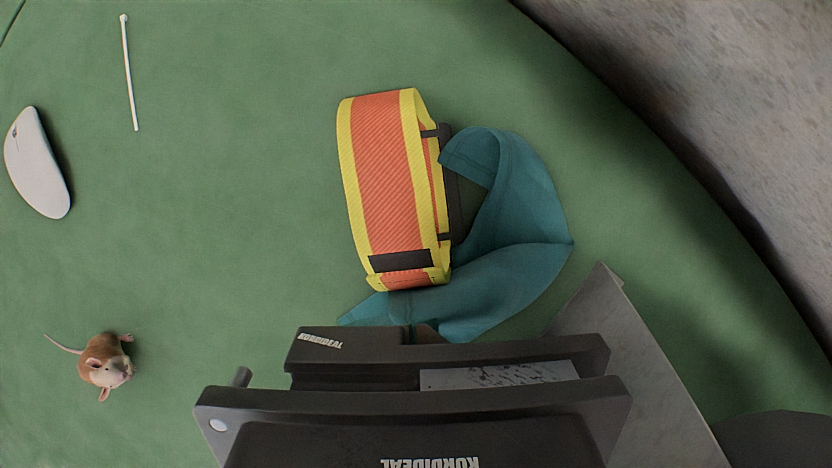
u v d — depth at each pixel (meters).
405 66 0.262
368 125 0.173
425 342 0.141
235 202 0.269
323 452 0.072
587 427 0.077
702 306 0.286
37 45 0.250
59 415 0.288
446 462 0.070
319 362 0.094
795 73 0.143
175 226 0.270
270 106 0.263
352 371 0.095
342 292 0.278
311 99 0.263
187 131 0.263
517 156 0.241
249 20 0.255
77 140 0.261
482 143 0.259
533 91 0.265
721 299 0.286
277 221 0.271
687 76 0.216
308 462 0.070
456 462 0.069
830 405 0.307
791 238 0.252
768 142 0.199
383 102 0.178
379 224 0.173
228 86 0.260
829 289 0.249
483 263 0.213
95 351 0.245
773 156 0.204
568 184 0.273
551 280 0.245
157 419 0.288
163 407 0.287
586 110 0.267
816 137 0.160
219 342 0.281
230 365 0.283
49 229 0.268
